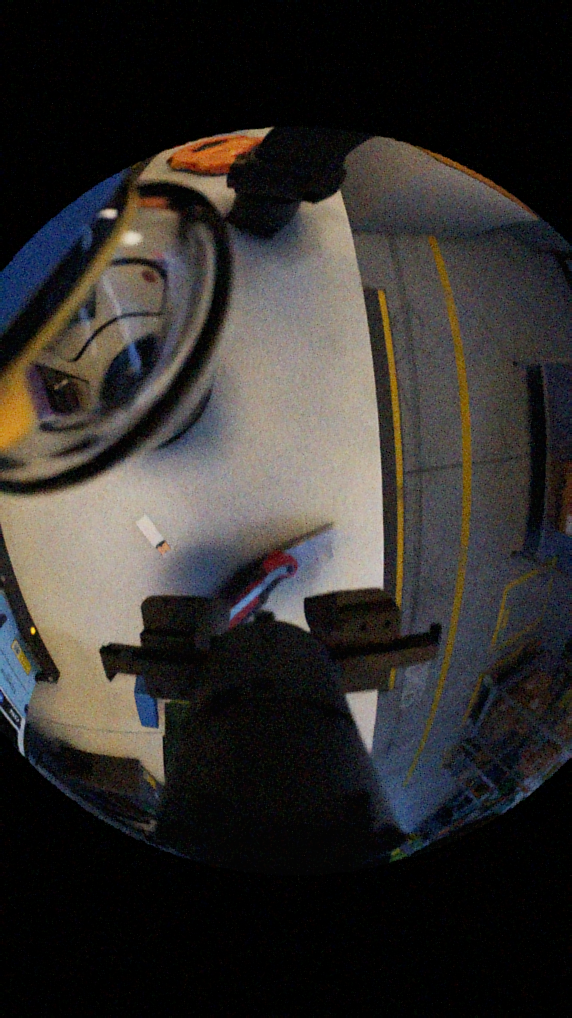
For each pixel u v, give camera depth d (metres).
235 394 0.262
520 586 1.808
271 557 0.284
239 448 0.273
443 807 3.619
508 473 1.546
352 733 0.069
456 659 1.764
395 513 1.376
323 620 0.180
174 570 0.279
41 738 0.261
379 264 1.126
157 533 0.265
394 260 1.137
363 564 0.329
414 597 1.519
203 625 0.164
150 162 0.137
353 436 0.297
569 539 1.575
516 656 2.063
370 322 1.172
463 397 1.365
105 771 0.260
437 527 1.465
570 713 1.146
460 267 1.224
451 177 0.444
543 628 2.126
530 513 1.680
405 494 1.376
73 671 0.266
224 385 0.258
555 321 1.503
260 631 0.119
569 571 2.070
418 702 1.769
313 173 0.112
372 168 0.627
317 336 0.269
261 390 0.267
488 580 1.671
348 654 0.147
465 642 1.746
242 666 0.092
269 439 0.278
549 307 1.466
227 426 0.266
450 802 3.586
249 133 0.149
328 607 0.171
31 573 0.237
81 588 0.256
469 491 1.480
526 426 1.532
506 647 1.952
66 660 0.262
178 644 0.142
